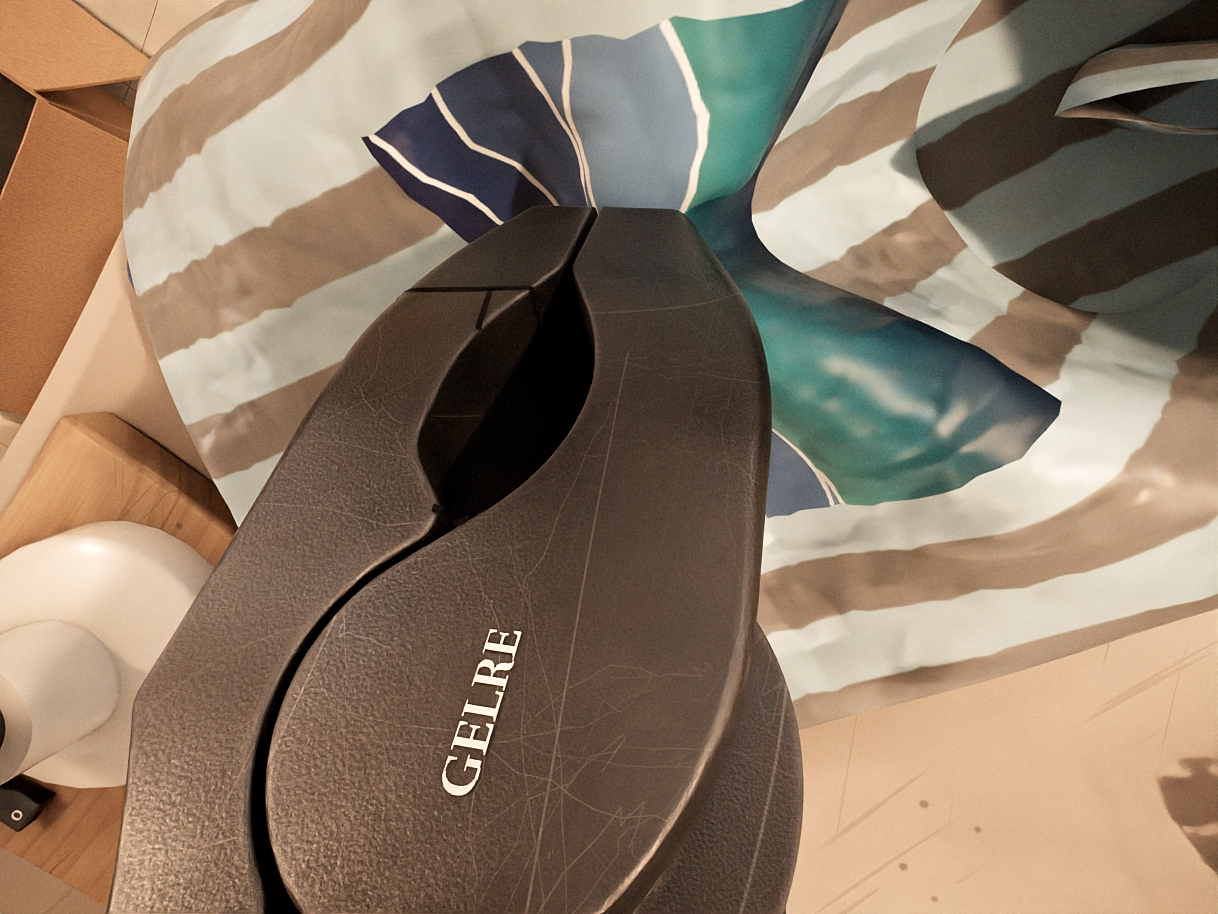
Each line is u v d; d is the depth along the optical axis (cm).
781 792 7.9
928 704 26.3
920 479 17.4
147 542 27.7
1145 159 22.4
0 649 24.8
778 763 8.0
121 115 107.9
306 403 24.4
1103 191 22.7
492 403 11.9
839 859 27.9
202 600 8.4
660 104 12.9
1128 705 25.1
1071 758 25.7
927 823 27.0
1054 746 25.7
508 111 14.9
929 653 21.7
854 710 23.5
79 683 25.5
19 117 106.9
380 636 7.9
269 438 25.7
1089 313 22.7
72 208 99.4
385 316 11.3
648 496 8.7
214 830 7.0
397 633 7.9
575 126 14.0
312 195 17.6
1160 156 22.3
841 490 19.3
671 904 7.4
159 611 26.8
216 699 7.7
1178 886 25.8
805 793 27.7
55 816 31.4
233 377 24.2
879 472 17.8
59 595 26.8
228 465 26.5
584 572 8.1
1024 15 21.0
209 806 7.1
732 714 7.2
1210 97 21.8
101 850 31.3
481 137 15.7
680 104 12.8
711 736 7.0
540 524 8.6
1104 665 25.0
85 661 25.8
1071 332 21.5
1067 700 25.4
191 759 7.4
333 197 17.4
